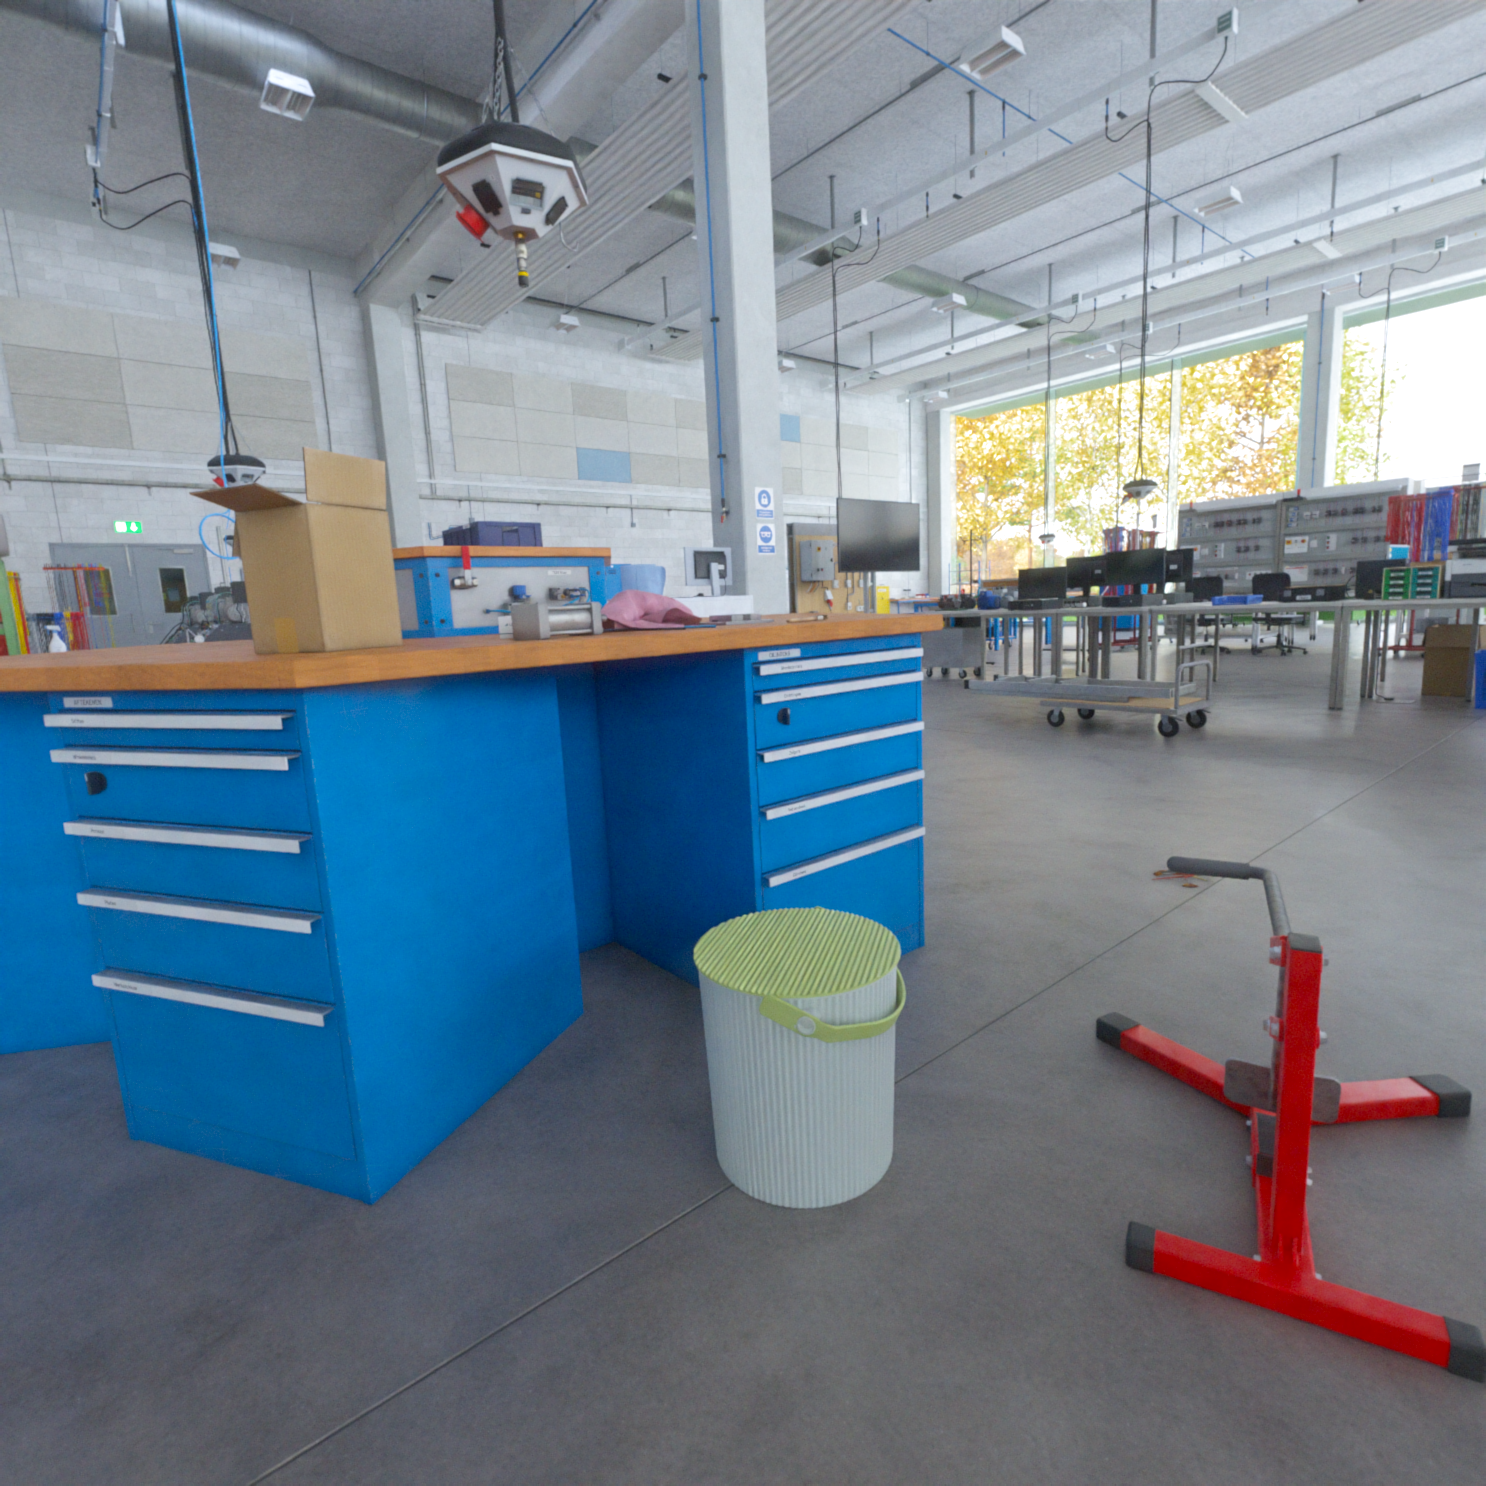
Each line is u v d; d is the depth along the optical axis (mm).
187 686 1192
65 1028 1844
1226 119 8860
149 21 6987
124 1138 1505
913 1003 1867
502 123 1770
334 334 12949
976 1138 1394
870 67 8911
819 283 12898
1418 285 14191
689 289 14894
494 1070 1586
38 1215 1314
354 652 1275
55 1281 1178
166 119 9240
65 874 1797
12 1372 1035
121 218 11159
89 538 11254
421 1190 1331
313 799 1197
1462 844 2776
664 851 2021
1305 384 15624
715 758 1802
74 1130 1536
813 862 1844
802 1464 880
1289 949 1034
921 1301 1077
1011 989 1911
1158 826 3148
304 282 12619
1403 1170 1272
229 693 1222
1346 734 4806
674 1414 941
